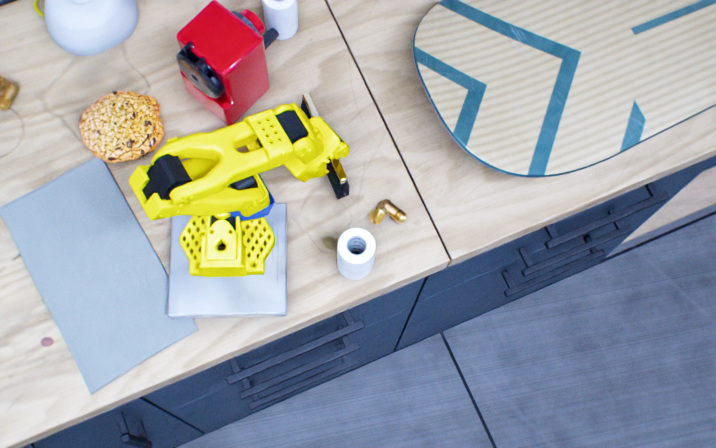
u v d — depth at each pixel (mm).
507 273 1449
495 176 1087
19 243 1033
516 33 1090
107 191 1059
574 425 1887
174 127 1090
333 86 1117
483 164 1010
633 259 2009
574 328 1953
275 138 850
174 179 804
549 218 1074
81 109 1093
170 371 997
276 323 1019
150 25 1133
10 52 1113
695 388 1923
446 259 1052
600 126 1056
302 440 1854
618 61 1084
